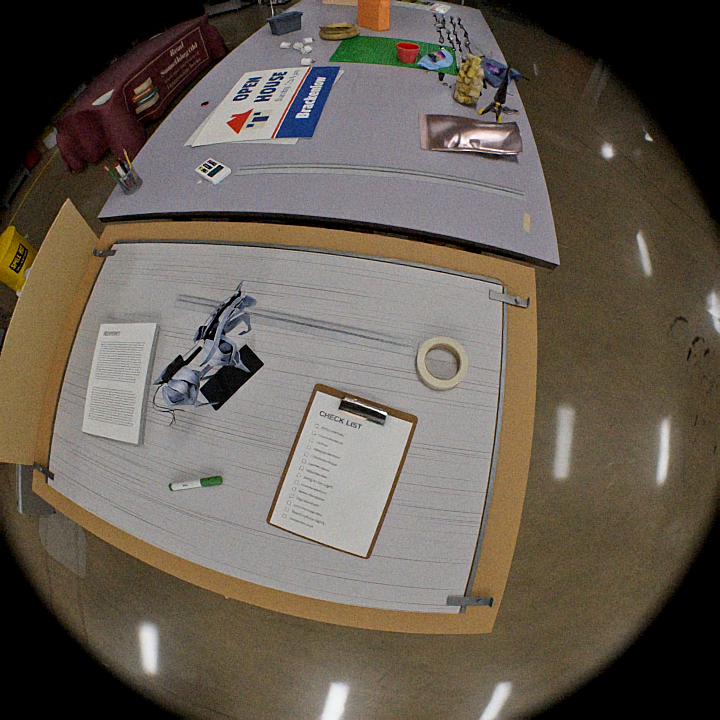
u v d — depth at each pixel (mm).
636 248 1956
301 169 960
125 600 1367
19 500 1154
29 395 704
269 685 1256
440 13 1541
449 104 1077
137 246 901
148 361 774
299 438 743
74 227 771
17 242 1580
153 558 670
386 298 832
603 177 2162
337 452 735
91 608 1318
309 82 1121
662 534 1395
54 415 761
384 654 1328
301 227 900
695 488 1451
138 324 802
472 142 962
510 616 1358
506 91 1041
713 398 1621
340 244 882
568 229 1971
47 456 731
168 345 810
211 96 1144
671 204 2157
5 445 581
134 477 720
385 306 826
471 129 952
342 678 1282
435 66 1173
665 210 2118
